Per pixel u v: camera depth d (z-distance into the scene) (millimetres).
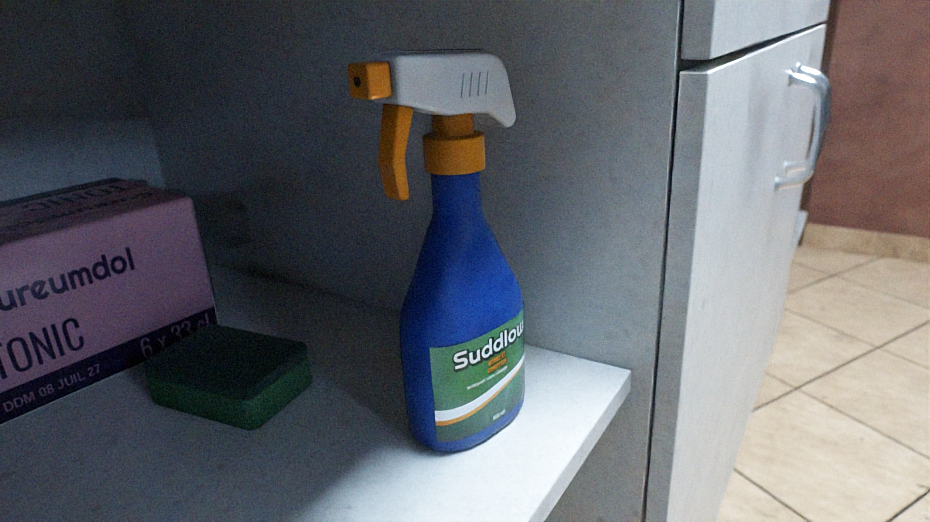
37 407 419
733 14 386
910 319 1533
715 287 490
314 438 384
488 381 361
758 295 806
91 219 430
